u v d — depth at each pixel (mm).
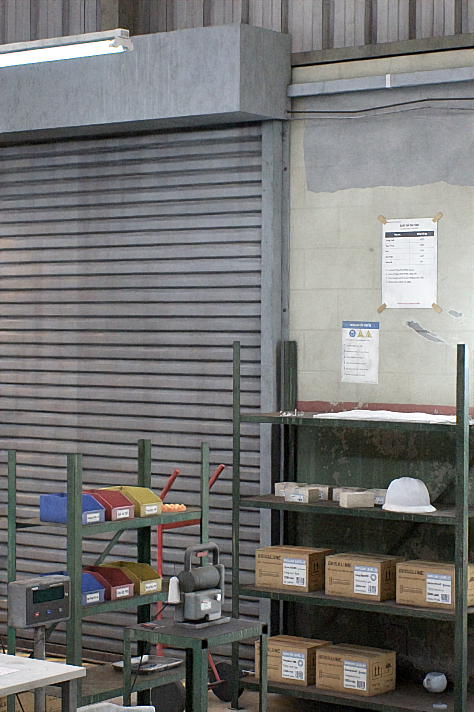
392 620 7941
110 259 8899
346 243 8070
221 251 8451
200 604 6054
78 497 6097
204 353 8524
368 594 7565
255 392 8352
